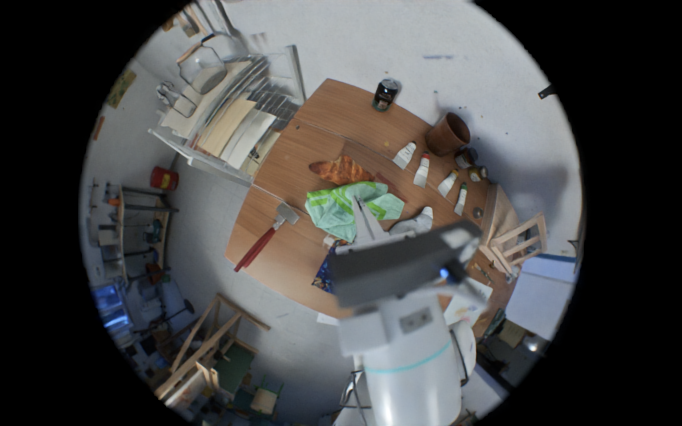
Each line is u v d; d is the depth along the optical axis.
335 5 0.088
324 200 0.347
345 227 0.358
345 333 0.090
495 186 0.327
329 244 0.358
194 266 1.135
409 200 0.363
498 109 0.136
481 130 0.241
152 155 0.733
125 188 0.413
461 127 0.269
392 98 0.302
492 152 0.267
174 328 1.070
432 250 0.075
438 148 0.331
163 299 1.096
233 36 0.170
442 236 0.083
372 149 0.368
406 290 0.080
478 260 0.357
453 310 0.344
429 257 0.071
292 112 0.708
